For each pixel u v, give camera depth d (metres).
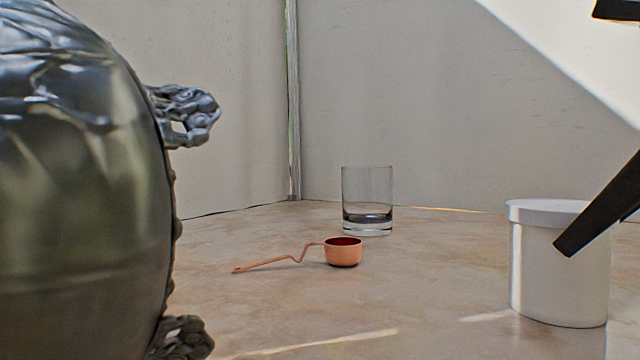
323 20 0.919
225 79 0.807
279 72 0.968
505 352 0.225
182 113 0.134
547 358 0.218
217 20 0.789
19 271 0.070
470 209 0.750
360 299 0.312
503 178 0.708
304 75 0.969
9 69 0.077
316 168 0.976
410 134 0.814
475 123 0.727
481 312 0.281
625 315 0.271
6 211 0.070
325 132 0.944
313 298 0.316
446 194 0.787
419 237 0.530
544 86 0.670
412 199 0.822
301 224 0.648
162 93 0.140
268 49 0.915
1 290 0.069
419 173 0.809
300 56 0.971
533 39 0.670
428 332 0.252
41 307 0.073
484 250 0.454
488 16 0.698
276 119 0.955
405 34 0.803
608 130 0.614
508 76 0.691
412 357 0.222
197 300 0.318
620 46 0.594
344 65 0.900
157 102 0.129
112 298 0.085
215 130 0.800
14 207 0.070
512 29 0.682
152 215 0.096
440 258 0.425
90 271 0.080
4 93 0.075
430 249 0.464
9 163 0.071
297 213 0.769
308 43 0.950
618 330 0.249
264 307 0.300
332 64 0.915
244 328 0.264
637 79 0.584
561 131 0.663
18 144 0.073
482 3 0.701
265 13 0.903
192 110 0.136
